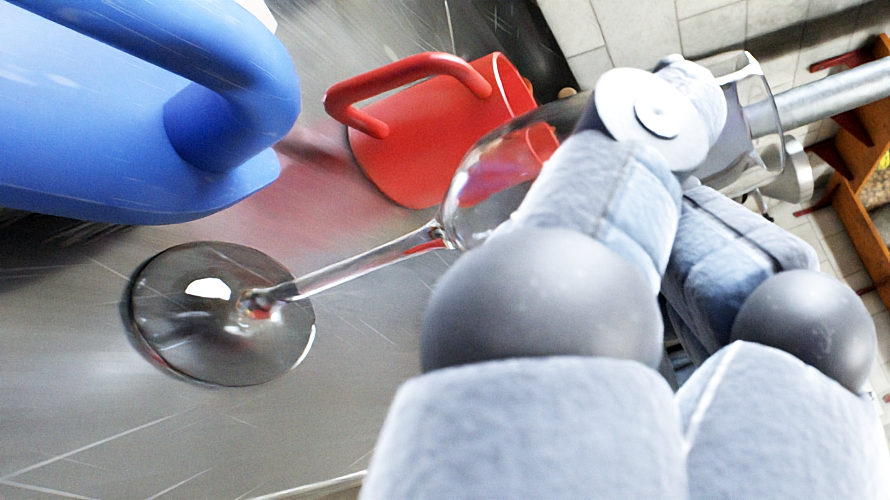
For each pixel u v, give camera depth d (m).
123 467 0.100
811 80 1.096
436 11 0.431
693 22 0.778
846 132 1.340
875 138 1.185
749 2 0.783
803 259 0.052
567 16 0.669
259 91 0.098
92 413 0.098
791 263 0.051
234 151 0.113
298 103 0.112
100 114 0.095
